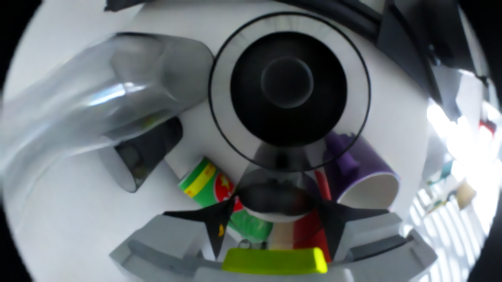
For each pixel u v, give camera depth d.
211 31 0.153
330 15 0.107
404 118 0.142
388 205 0.113
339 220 0.075
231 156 0.242
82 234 0.098
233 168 0.254
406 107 0.134
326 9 0.096
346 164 0.112
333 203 0.101
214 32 0.153
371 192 0.148
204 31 0.154
